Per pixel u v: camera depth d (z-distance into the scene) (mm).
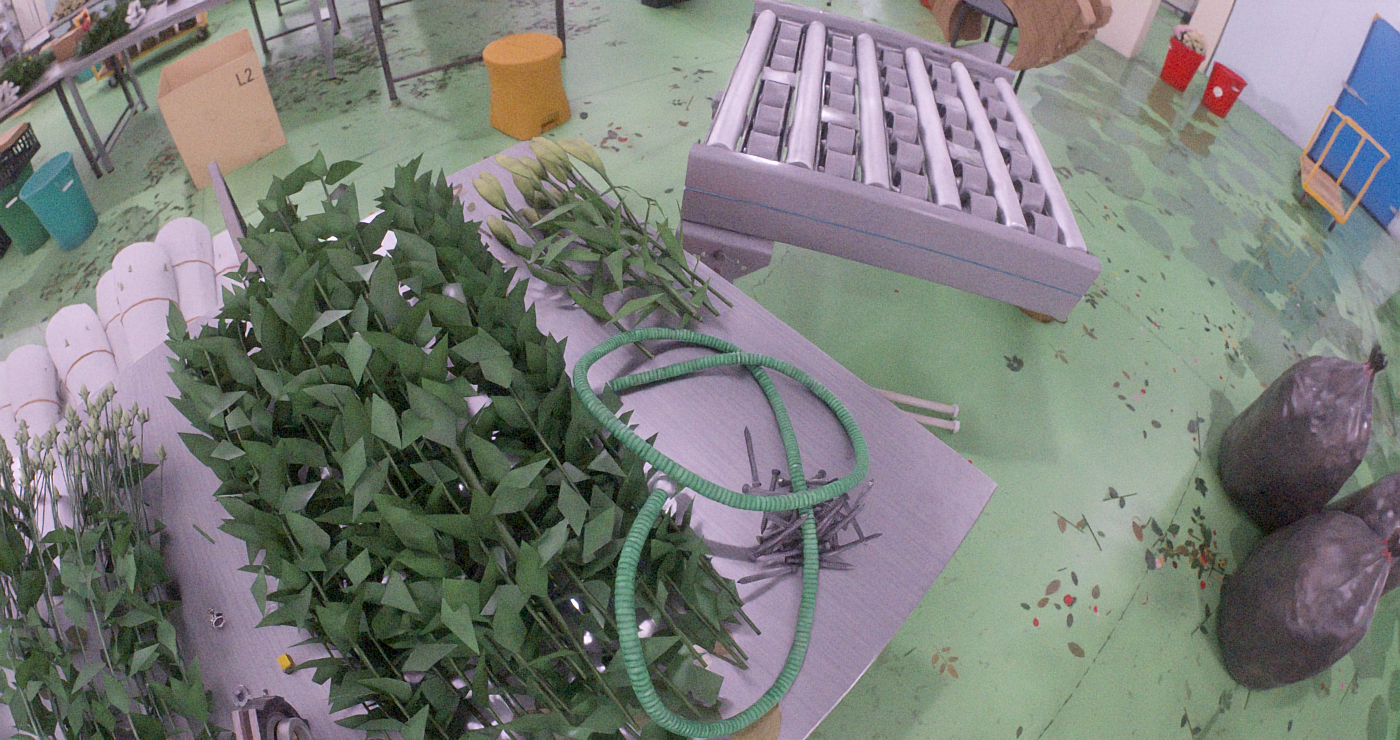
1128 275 2179
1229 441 1451
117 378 657
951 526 624
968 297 2001
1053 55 2102
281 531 476
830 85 1393
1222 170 3186
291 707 403
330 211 641
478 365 617
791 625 547
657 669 423
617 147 2495
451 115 2663
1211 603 1183
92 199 2215
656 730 428
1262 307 2140
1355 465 966
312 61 3225
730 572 584
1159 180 2851
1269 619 893
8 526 343
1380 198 3430
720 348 775
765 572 559
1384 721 627
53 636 365
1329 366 1085
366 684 391
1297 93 4099
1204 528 1358
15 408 805
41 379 891
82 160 2533
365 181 2281
